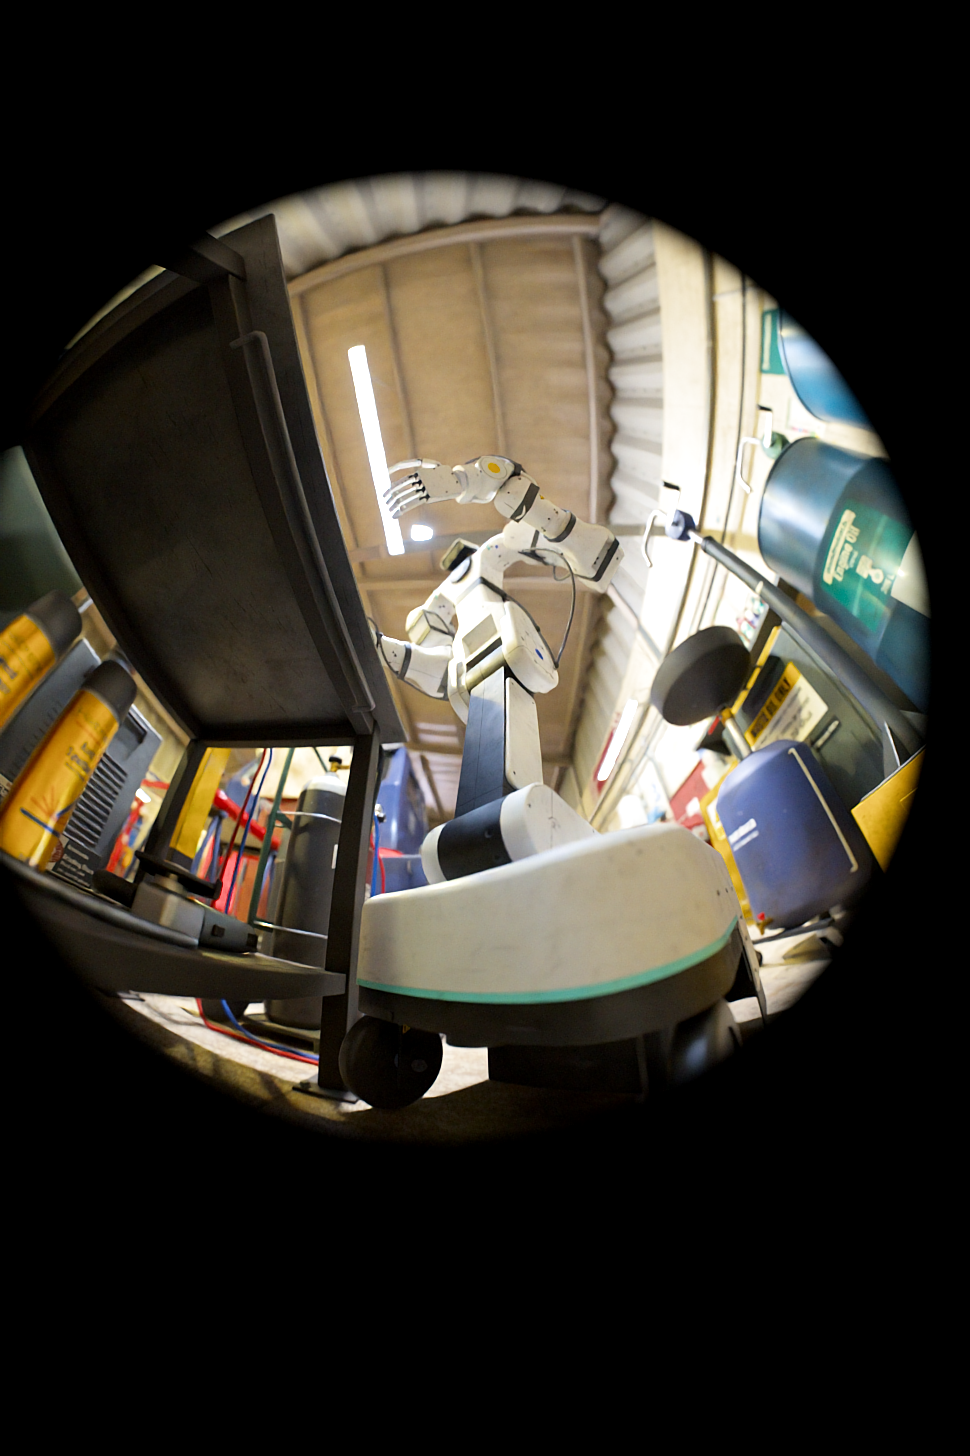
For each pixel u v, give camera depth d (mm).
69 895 113
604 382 2811
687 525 960
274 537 500
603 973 163
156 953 132
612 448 3238
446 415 3572
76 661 589
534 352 2794
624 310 1897
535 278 2094
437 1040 320
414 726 8058
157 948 142
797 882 413
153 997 366
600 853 242
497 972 215
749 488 952
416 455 4027
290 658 735
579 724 6493
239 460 446
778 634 865
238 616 655
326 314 2704
